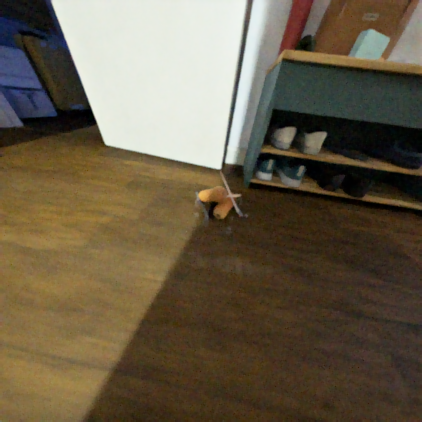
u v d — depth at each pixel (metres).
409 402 0.211
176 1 0.485
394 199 0.656
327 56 0.381
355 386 0.218
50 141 0.905
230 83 0.576
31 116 1.207
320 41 0.489
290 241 0.442
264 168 0.632
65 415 0.173
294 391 0.207
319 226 0.516
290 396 0.203
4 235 0.354
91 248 0.352
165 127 0.763
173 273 0.325
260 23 0.568
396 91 0.412
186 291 0.298
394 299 0.332
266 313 0.282
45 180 0.560
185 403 0.189
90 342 0.224
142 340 0.232
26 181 0.542
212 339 0.243
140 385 0.197
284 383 0.212
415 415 0.202
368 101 0.434
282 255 0.397
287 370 0.223
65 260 0.322
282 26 0.564
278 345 0.246
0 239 0.345
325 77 0.415
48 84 1.280
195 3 0.476
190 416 0.182
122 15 0.545
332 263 0.394
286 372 0.221
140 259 0.343
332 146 0.714
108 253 0.346
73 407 0.178
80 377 0.197
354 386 0.218
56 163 0.681
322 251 0.424
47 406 0.177
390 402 0.209
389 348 0.259
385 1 0.418
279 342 0.249
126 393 0.191
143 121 0.778
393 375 0.232
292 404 0.198
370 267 0.397
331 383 0.217
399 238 0.512
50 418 0.171
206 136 0.730
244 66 0.652
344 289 0.338
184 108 0.680
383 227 0.554
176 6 0.492
